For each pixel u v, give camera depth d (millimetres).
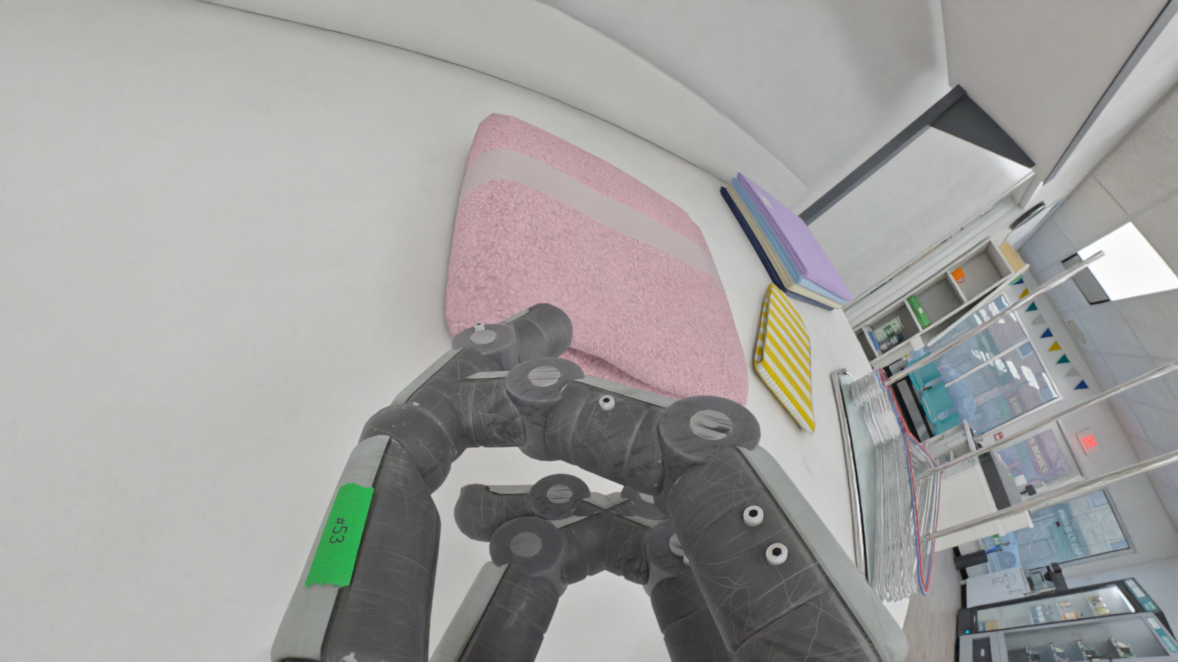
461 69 311
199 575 69
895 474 356
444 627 106
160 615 57
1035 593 2466
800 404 324
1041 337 3219
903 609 301
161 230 103
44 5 87
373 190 185
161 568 63
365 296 156
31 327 61
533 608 68
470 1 257
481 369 85
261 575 81
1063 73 221
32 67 78
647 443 63
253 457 97
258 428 103
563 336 109
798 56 420
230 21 170
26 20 80
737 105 489
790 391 323
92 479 60
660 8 332
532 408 73
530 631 64
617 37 356
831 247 1077
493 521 91
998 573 3071
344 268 155
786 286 469
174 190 112
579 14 321
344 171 179
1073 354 2895
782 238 473
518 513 92
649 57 390
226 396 100
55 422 58
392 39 262
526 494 96
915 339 2327
